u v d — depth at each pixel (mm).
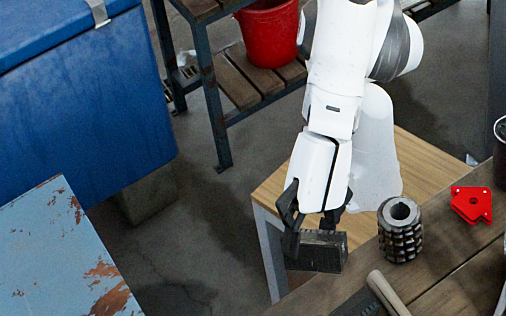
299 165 1190
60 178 866
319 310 1497
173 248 2648
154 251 2640
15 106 2131
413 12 3133
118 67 2300
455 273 1551
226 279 2566
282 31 2813
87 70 2234
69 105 2248
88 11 2150
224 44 3352
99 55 2237
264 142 2967
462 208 1635
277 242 2030
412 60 1683
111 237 2680
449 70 3227
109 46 2245
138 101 2406
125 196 2616
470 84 3171
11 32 2088
